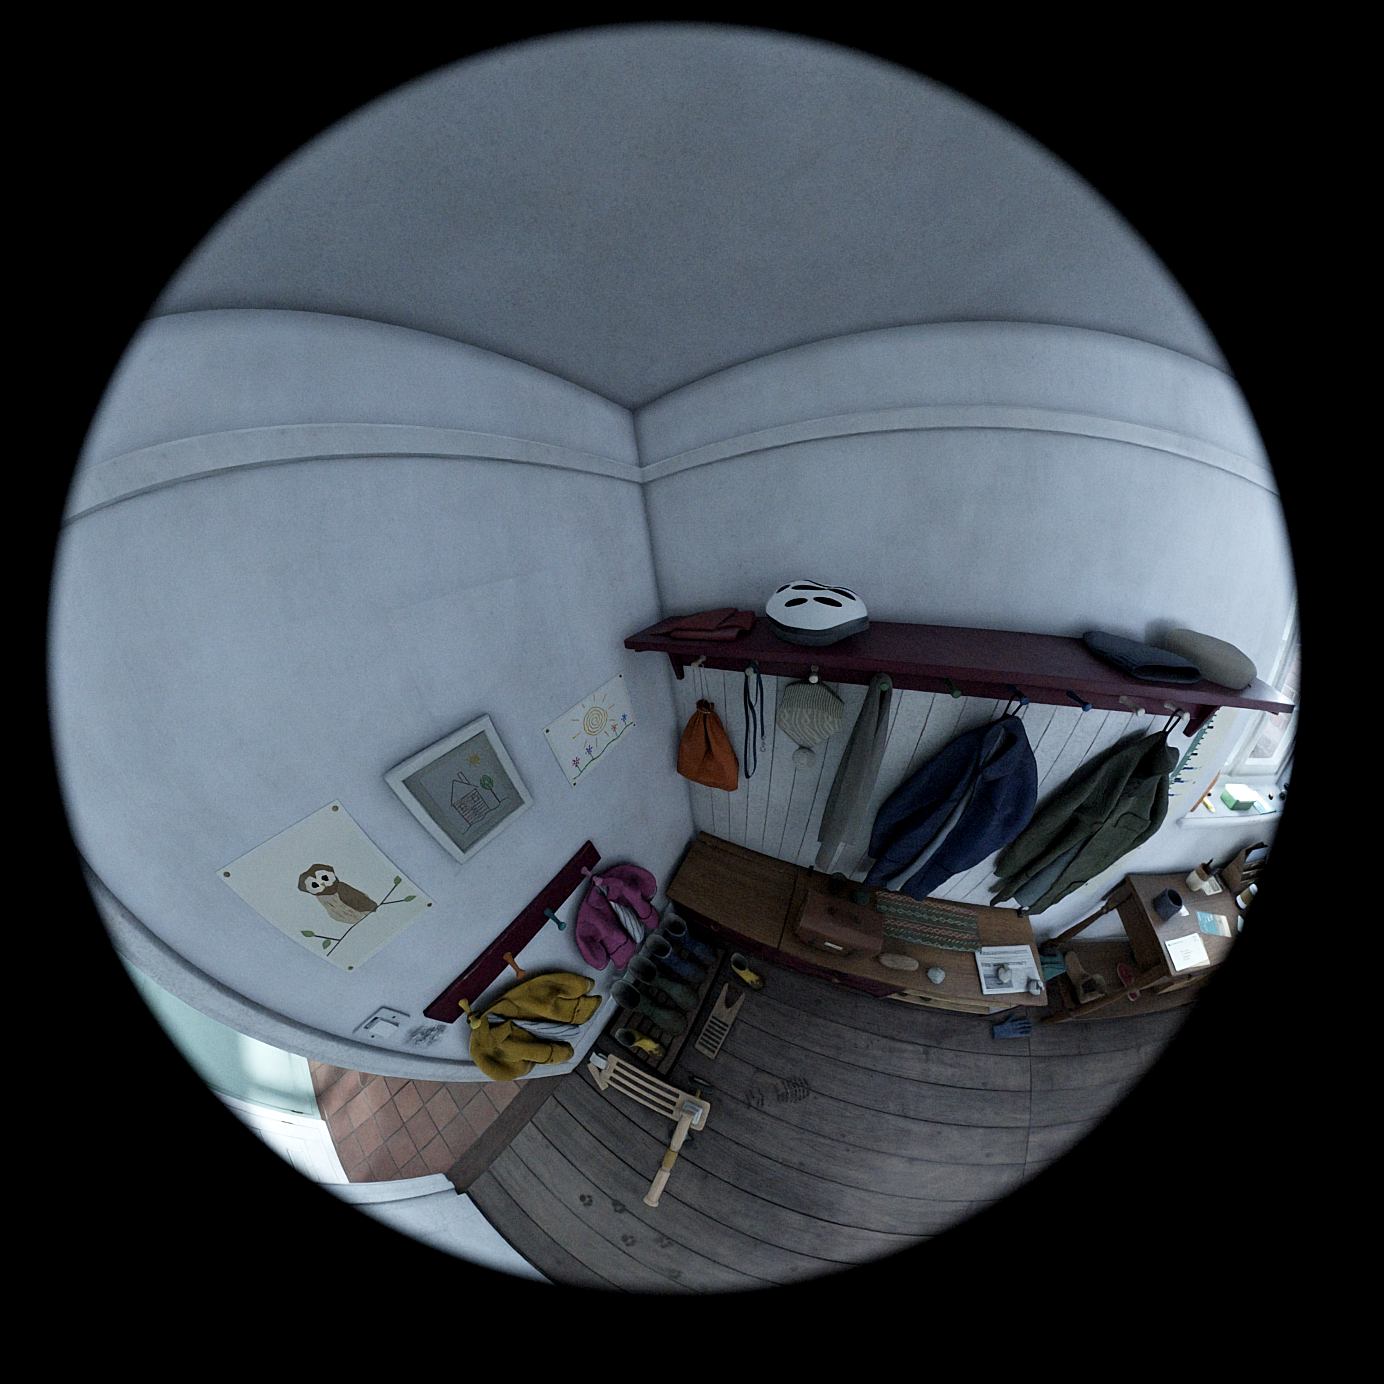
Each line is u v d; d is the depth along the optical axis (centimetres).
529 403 41.1
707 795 119.0
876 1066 38.2
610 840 77.3
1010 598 37.8
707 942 108.0
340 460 18.9
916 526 45.2
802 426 47.4
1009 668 27.9
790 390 46.2
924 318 23.7
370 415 20.1
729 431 57.7
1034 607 34.8
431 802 33.4
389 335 17.1
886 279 18.5
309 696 20.0
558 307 26.2
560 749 59.5
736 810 112.7
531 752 52.8
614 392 55.8
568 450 49.5
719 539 71.9
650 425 66.8
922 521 44.1
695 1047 61.8
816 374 41.8
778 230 14.7
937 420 33.0
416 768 30.9
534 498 47.5
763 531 64.8
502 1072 25.9
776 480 57.7
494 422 36.5
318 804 19.6
